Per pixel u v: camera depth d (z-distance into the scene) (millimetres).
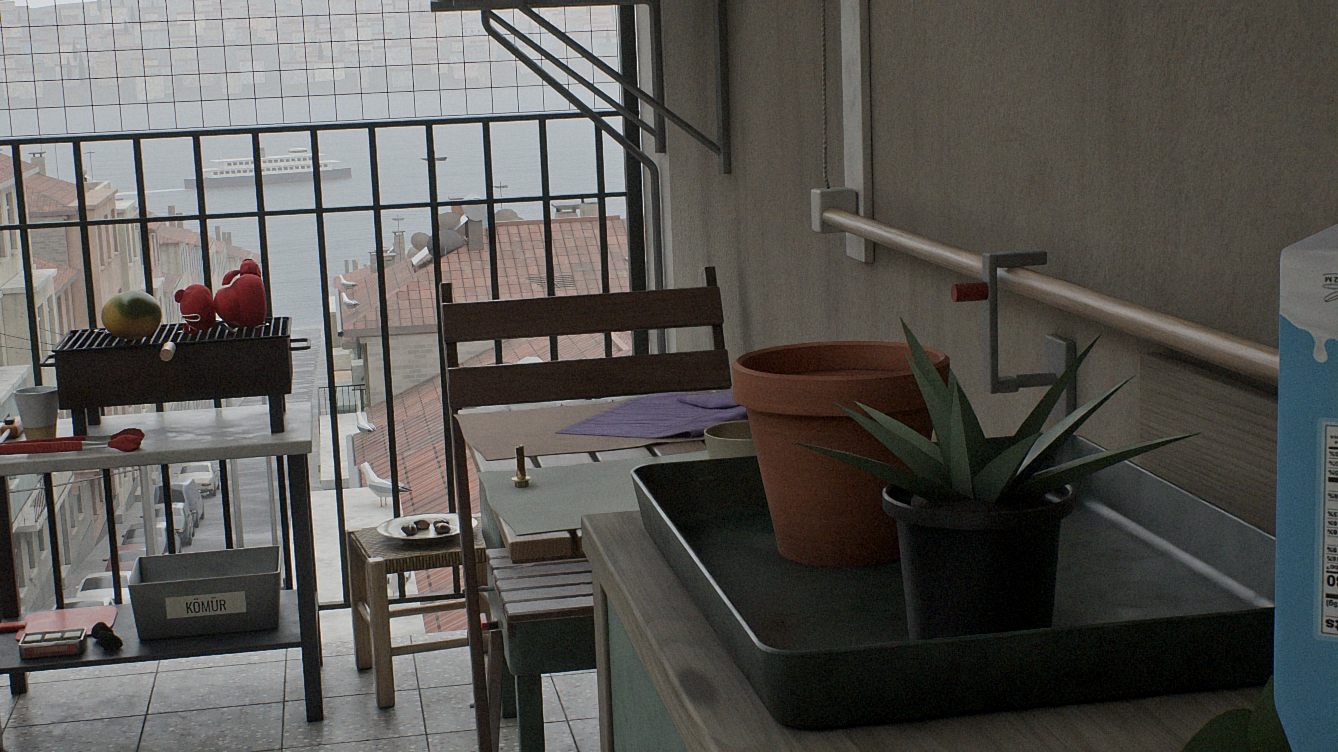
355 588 3779
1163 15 1442
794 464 1229
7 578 3710
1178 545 1236
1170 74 1438
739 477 1383
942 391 1104
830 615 1142
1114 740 942
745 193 2920
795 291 2649
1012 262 1652
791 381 1204
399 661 3852
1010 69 1768
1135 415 1544
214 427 3576
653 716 1198
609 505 1954
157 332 3578
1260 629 993
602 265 3887
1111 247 1568
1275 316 1303
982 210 1871
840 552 1240
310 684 3518
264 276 3776
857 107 2235
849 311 2379
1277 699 687
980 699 977
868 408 1160
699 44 3190
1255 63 1306
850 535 1235
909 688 968
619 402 2486
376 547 3637
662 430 2297
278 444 3422
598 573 1344
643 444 2226
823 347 1326
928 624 1057
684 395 2511
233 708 3619
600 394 2883
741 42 2875
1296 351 663
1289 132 1267
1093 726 962
